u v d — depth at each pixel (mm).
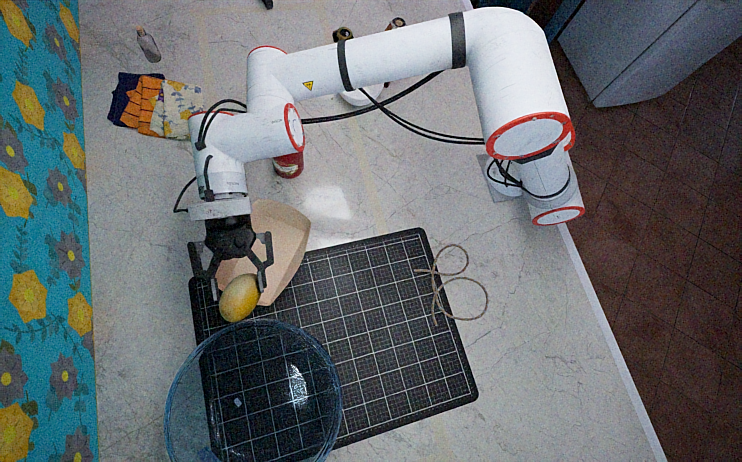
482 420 869
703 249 2155
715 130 2480
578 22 2300
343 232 965
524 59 508
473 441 851
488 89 531
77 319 757
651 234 2133
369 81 623
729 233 2222
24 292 625
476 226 1029
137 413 770
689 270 2094
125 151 945
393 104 1118
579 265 1043
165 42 1066
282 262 912
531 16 1923
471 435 855
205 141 605
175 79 1033
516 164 675
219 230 628
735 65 2726
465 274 979
